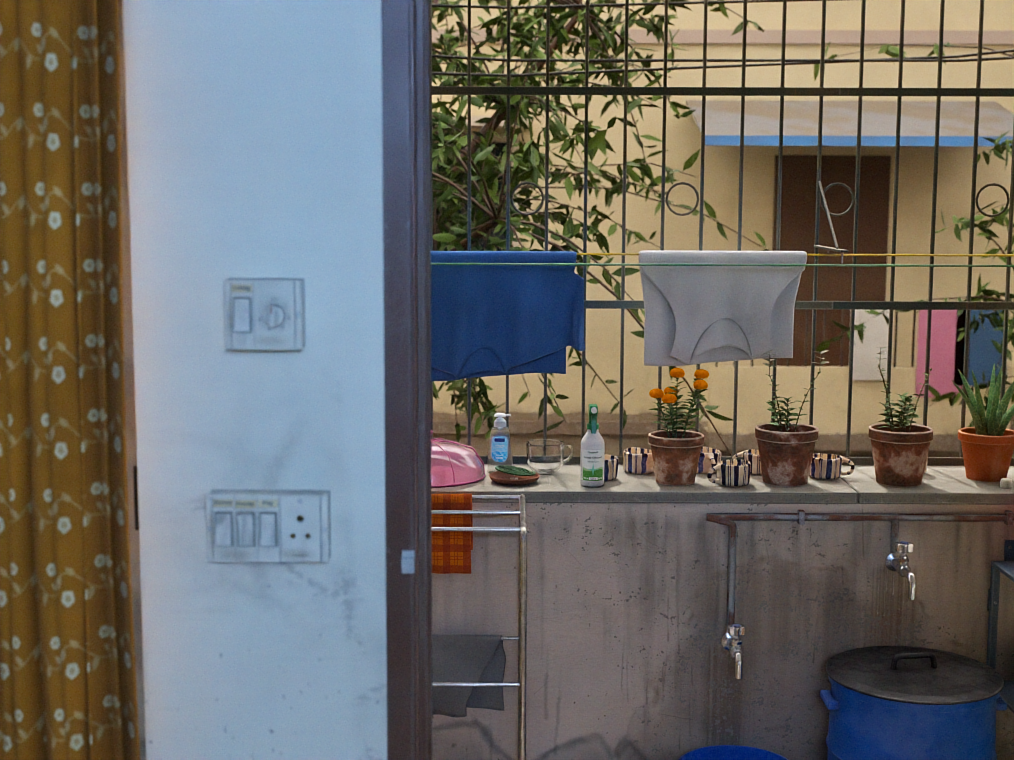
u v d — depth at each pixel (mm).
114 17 1669
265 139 1786
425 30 1923
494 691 3850
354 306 1813
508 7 4024
